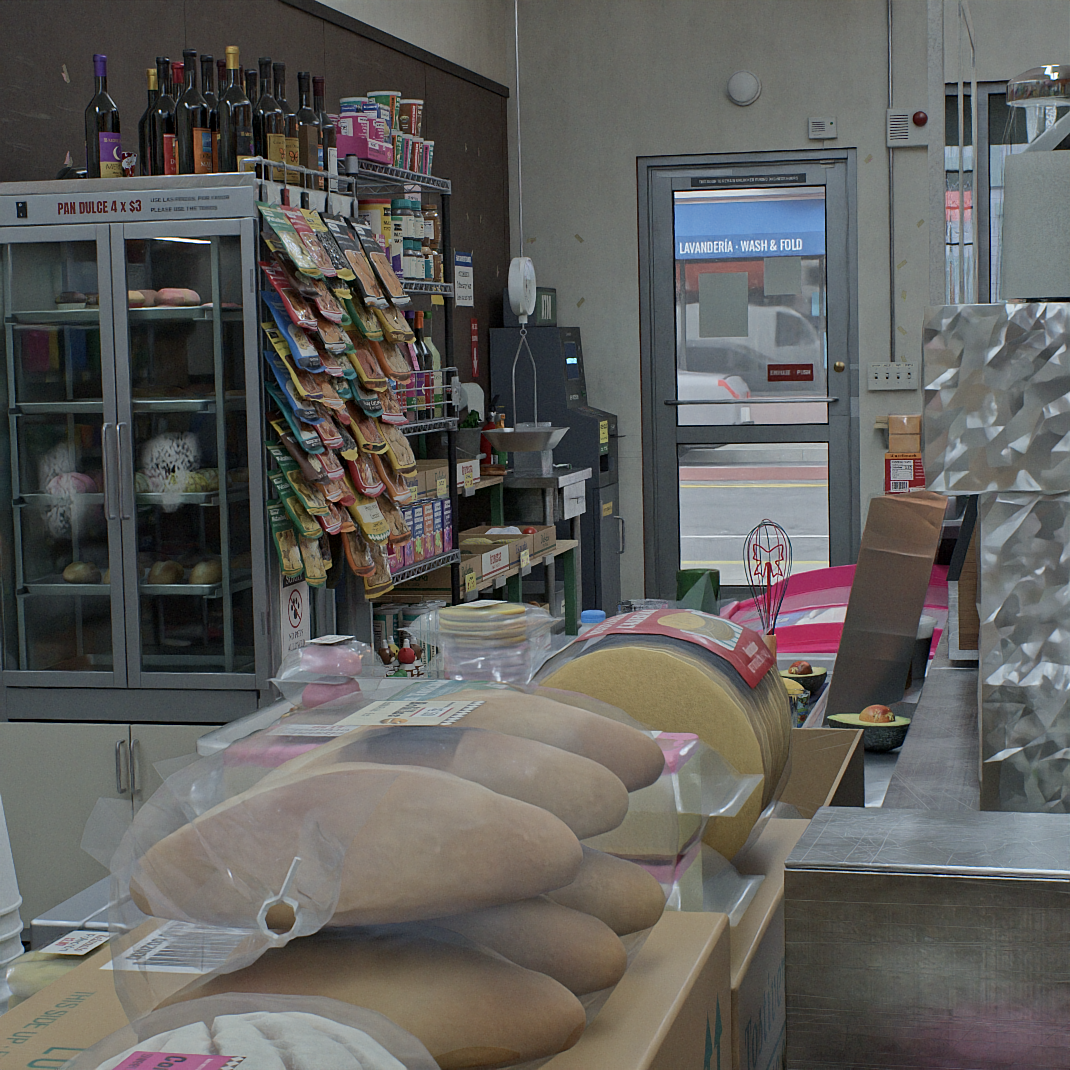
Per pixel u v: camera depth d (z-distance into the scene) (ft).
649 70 31.436
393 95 19.249
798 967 3.310
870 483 31.242
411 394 19.676
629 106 31.545
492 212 31.096
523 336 26.511
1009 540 4.053
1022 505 4.044
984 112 30.605
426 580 21.511
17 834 16.181
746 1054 3.437
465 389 28.153
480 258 30.429
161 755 15.869
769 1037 3.720
